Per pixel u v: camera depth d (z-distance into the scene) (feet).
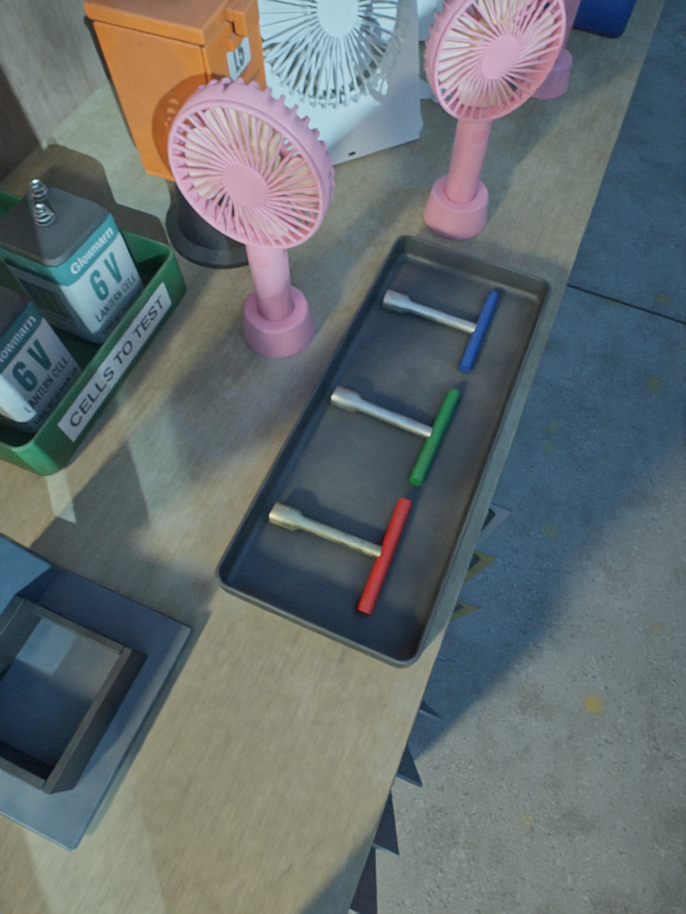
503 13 1.315
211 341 1.654
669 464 4.480
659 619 3.955
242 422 1.541
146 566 1.364
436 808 3.431
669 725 3.664
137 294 1.616
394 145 2.027
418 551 1.385
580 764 3.554
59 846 1.120
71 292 1.397
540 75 1.496
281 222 1.244
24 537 1.387
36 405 1.405
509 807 3.443
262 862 1.118
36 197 1.400
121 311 1.581
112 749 1.161
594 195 1.964
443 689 3.720
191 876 1.105
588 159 2.045
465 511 1.418
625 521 4.262
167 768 1.183
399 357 1.632
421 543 1.394
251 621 1.316
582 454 4.497
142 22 1.204
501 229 1.882
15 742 1.161
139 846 1.124
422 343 1.656
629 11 2.280
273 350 1.608
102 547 1.382
